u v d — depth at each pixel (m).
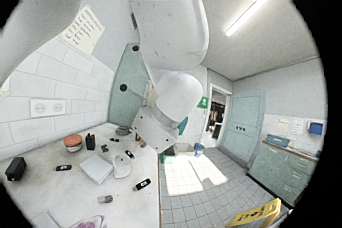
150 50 0.056
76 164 0.107
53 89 0.113
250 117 0.737
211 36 0.593
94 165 0.135
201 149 1.168
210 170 0.753
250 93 0.766
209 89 1.434
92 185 0.079
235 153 0.855
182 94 0.086
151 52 0.057
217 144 1.557
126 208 0.056
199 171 0.783
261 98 0.494
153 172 0.202
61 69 0.127
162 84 0.124
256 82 0.622
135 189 0.116
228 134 1.262
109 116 0.607
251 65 0.551
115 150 0.276
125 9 0.267
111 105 0.604
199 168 0.855
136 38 0.728
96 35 0.224
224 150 1.203
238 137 0.936
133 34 0.614
